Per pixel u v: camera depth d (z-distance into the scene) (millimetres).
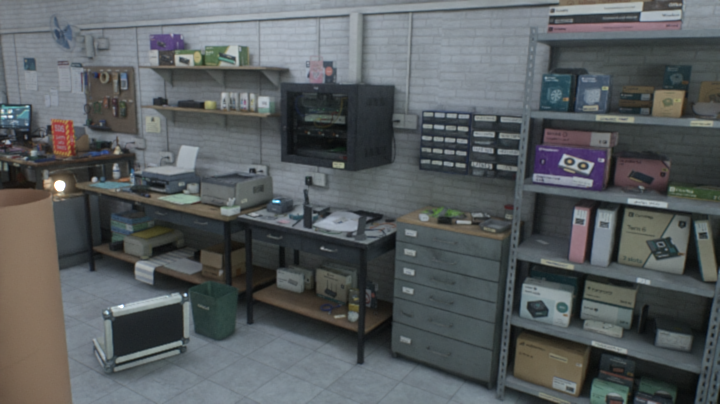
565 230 2913
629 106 2442
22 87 5814
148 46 4557
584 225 2460
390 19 3276
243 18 3894
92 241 4446
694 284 2263
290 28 3704
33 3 5420
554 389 2688
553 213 2933
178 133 4531
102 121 4998
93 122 5151
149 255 4274
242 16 3896
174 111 4512
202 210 3552
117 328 2850
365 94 3055
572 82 2426
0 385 1735
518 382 2754
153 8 4442
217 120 4128
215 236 4491
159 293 4066
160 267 4055
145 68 4627
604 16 2281
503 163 2877
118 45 4778
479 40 2998
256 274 3964
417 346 3073
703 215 2348
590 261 2528
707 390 2263
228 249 3511
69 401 1948
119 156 4752
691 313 2646
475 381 2962
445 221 2895
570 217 2887
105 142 4945
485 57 2995
